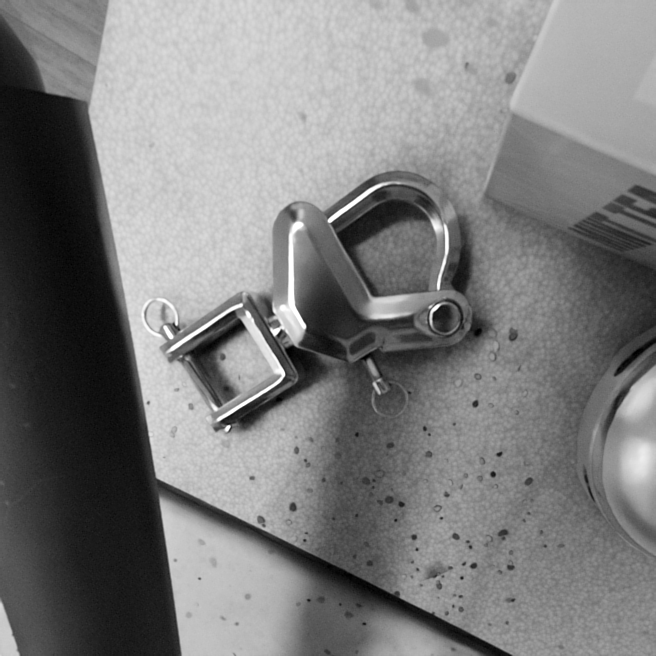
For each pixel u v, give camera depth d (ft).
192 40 0.531
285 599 0.695
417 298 0.531
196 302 0.599
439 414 0.602
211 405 0.599
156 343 0.617
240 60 0.531
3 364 0.282
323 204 0.556
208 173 0.561
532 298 0.558
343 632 0.699
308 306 0.543
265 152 0.549
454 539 0.644
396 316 0.534
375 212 0.552
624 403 0.489
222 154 0.554
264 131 0.544
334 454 0.630
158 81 0.544
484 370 0.583
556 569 0.639
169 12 0.528
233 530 0.690
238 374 0.616
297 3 0.513
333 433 0.623
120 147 0.564
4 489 0.314
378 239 0.558
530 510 0.622
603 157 0.304
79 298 0.288
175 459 0.656
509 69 0.508
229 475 0.654
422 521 0.642
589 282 0.548
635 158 0.295
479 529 0.636
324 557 0.671
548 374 0.577
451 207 0.513
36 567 0.339
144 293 0.603
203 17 0.525
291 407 0.620
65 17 3.224
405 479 0.629
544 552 0.635
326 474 0.639
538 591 0.650
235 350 0.609
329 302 0.539
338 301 0.537
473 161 0.530
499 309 0.564
